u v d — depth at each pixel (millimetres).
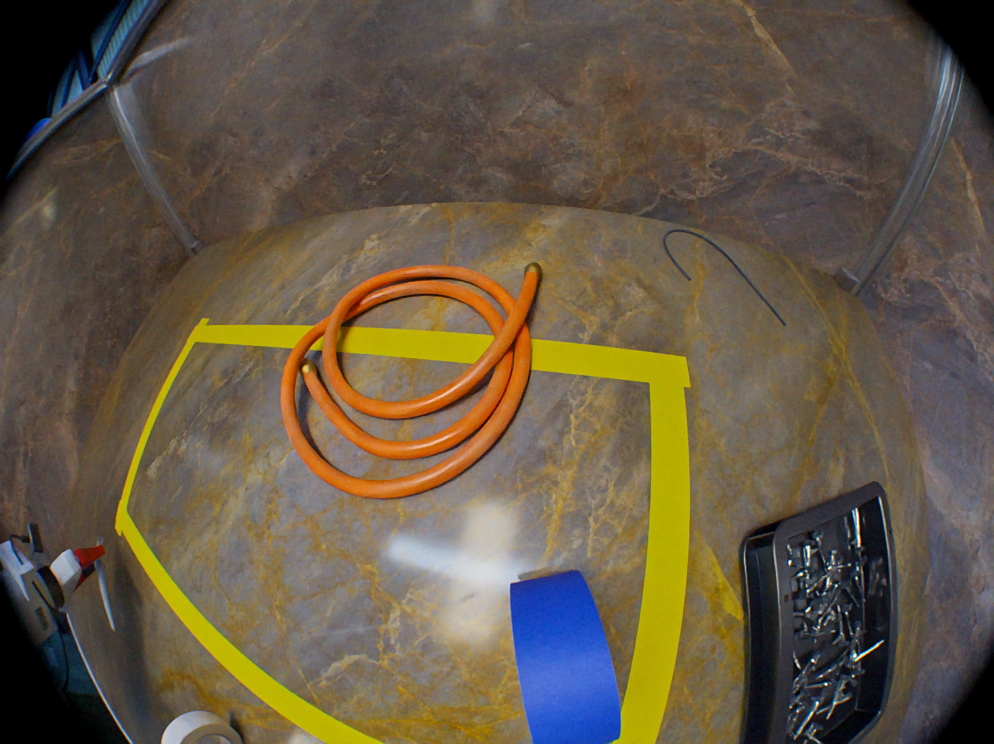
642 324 346
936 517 137
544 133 382
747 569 192
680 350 325
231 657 156
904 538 160
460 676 179
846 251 352
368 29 229
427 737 145
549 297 372
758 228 410
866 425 252
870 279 335
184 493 250
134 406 329
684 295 370
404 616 205
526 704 93
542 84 313
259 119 333
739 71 208
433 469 256
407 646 192
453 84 323
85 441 278
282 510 250
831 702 86
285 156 420
